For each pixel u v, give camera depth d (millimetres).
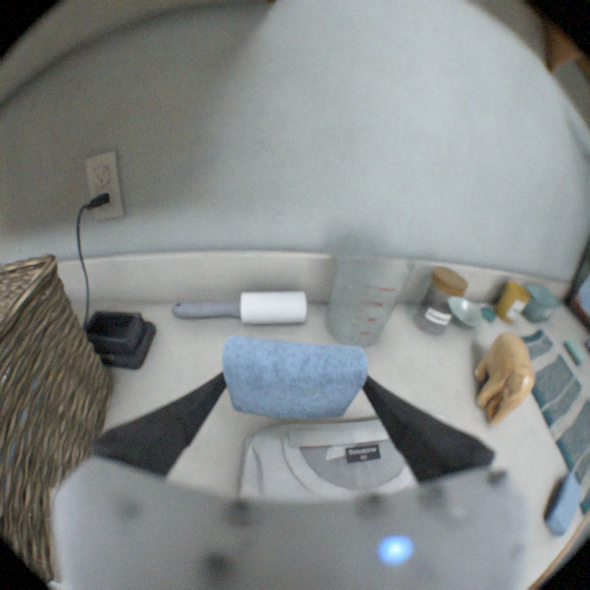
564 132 188
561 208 331
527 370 192
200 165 283
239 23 149
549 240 401
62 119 165
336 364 134
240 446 223
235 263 370
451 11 99
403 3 113
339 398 145
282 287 408
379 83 221
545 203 328
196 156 274
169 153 263
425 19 128
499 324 427
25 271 142
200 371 297
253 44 177
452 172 308
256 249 380
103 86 161
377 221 365
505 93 187
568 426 176
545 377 283
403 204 347
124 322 306
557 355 329
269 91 228
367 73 212
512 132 237
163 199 305
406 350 357
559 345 366
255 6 131
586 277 455
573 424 174
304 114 253
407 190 331
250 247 376
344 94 235
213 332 358
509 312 417
